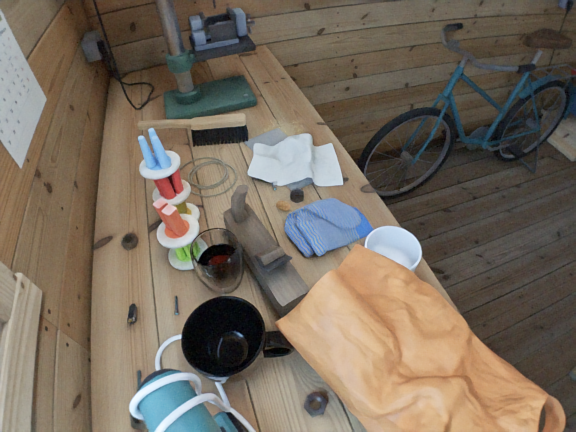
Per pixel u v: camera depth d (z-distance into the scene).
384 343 0.423
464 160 2.163
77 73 0.887
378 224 0.715
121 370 0.532
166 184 0.636
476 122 2.218
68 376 0.470
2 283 0.365
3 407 0.298
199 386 0.351
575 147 2.073
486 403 0.431
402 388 0.396
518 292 1.522
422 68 1.754
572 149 2.100
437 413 0.366
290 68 1.526
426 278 0.624
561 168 2.086
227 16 0.936
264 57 1.284
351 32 1.485
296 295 0.547
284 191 0.792
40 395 0.389
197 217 0.738
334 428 0.467
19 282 0.399
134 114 1.055
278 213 0.748
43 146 0.599
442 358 0.444
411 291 0.517
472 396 0.408
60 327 0.494
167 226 0.613
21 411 0.323
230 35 0.898
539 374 1.265
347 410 0.483
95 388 0.512
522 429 0.381
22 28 0.585
